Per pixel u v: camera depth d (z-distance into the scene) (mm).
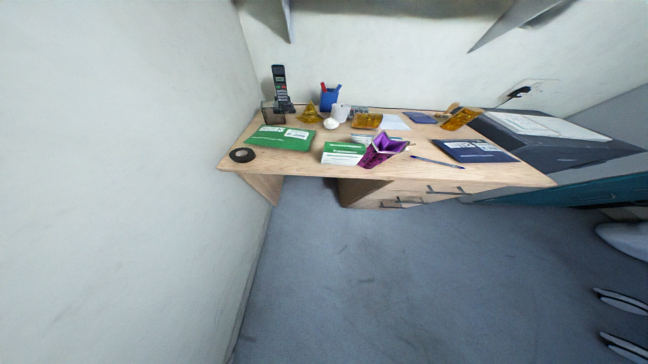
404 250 793
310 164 338
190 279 290
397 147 294
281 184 1047
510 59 443
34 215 116
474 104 598
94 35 139
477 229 899
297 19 379
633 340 583
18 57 104
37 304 121
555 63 448
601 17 352
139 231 192
